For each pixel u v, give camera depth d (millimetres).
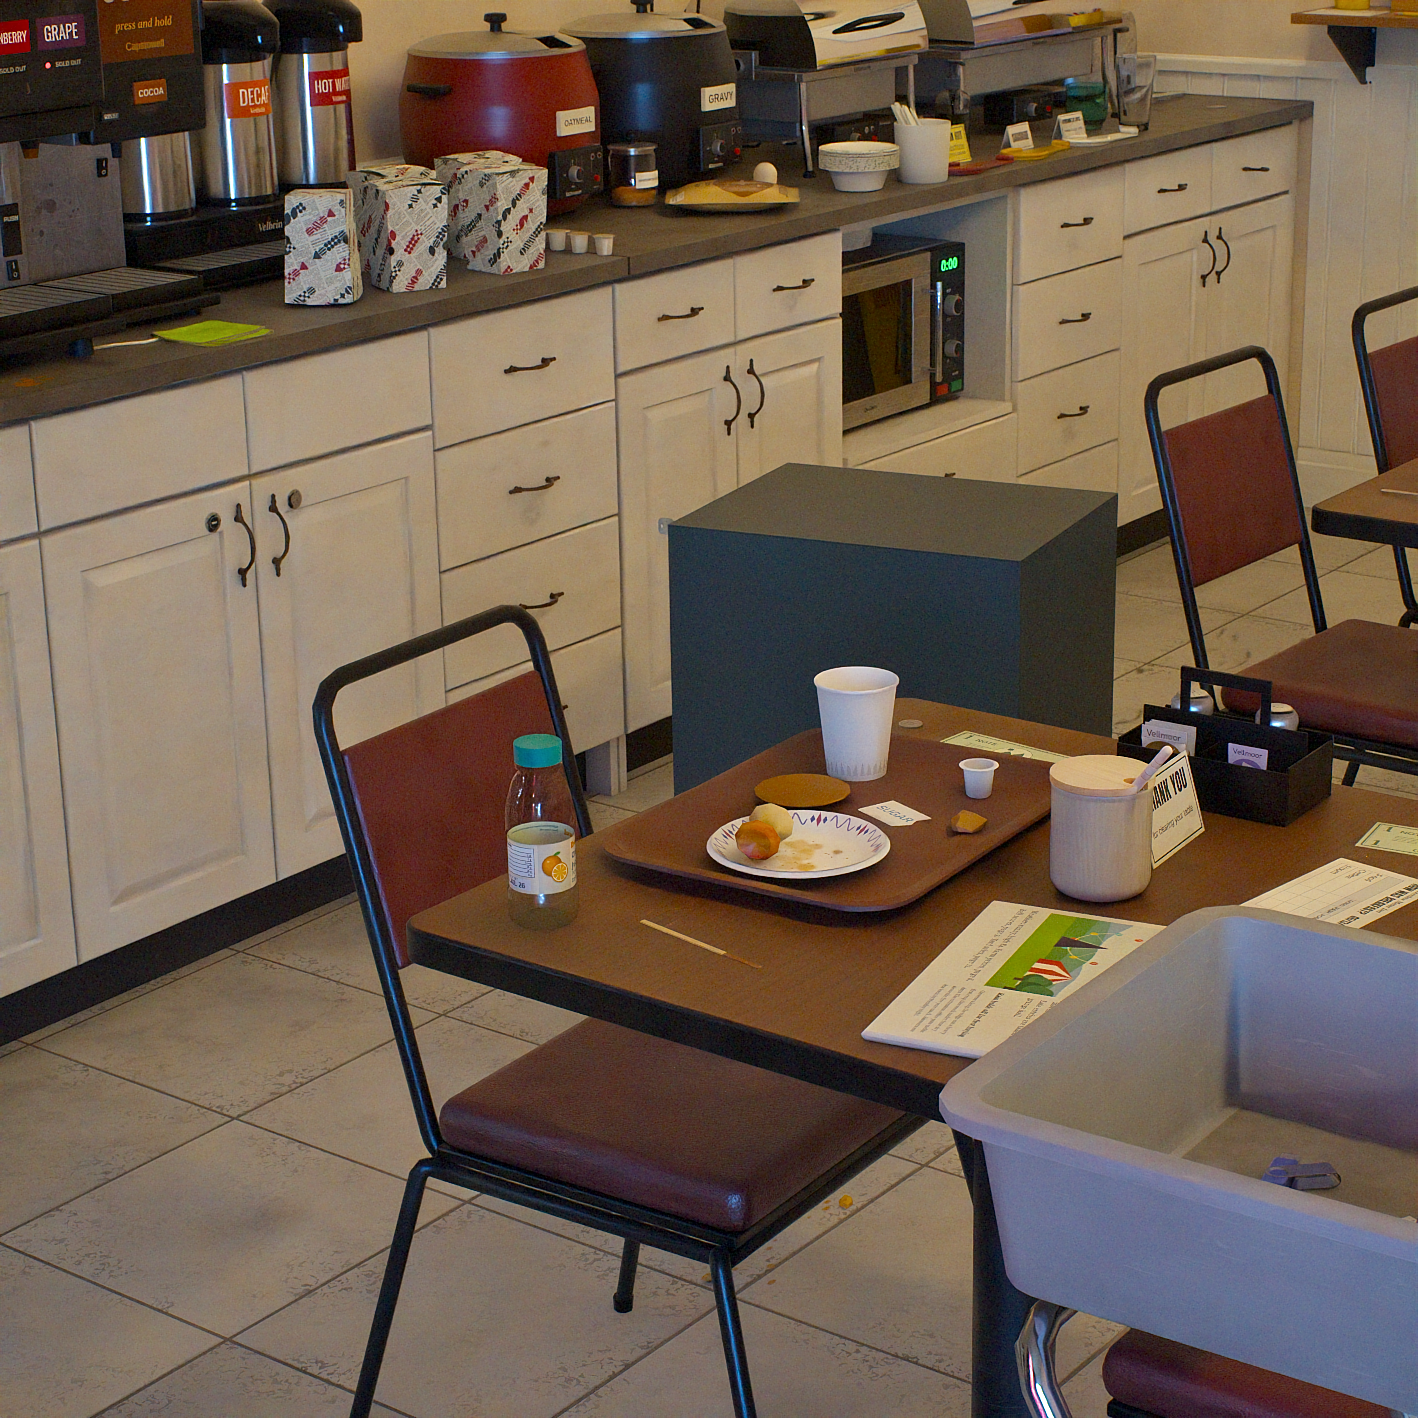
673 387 4867
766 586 3829
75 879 3995
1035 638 3747
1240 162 6323
